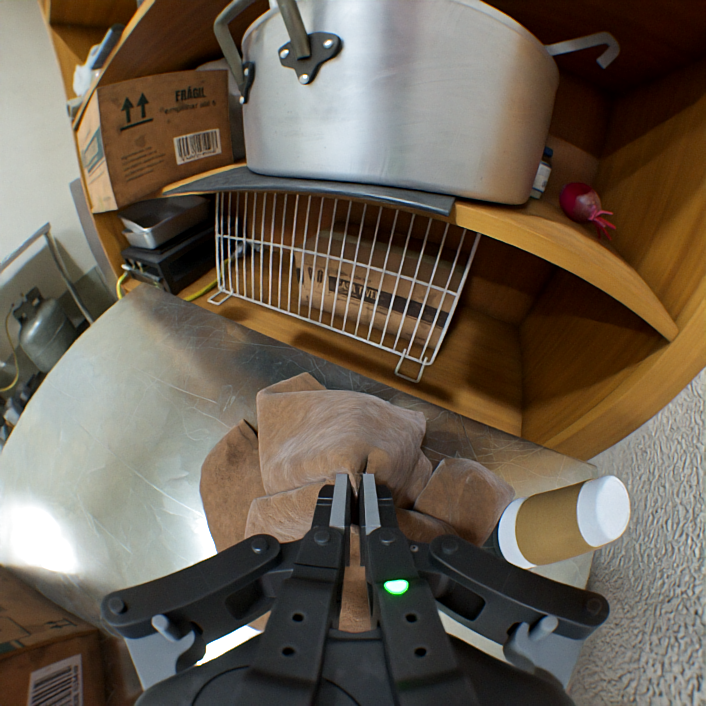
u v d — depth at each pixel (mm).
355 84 105
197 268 724
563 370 365
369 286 534
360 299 571
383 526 74
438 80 94
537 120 117
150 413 210
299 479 122
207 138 300
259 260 835
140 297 343
